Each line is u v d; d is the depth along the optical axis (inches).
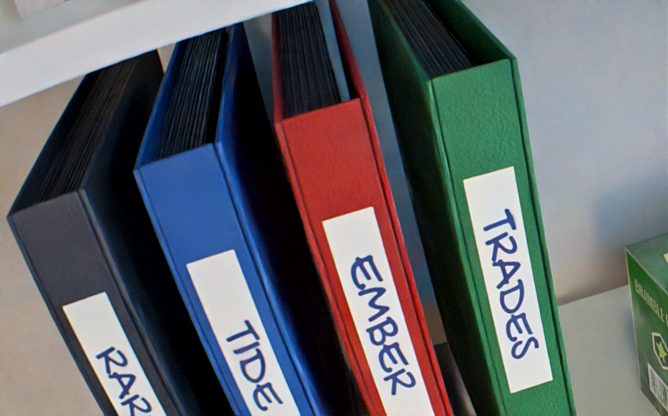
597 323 28.08
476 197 14.45
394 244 14.28
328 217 13.52
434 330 28.97
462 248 14.85
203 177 12.26
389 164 25.31
